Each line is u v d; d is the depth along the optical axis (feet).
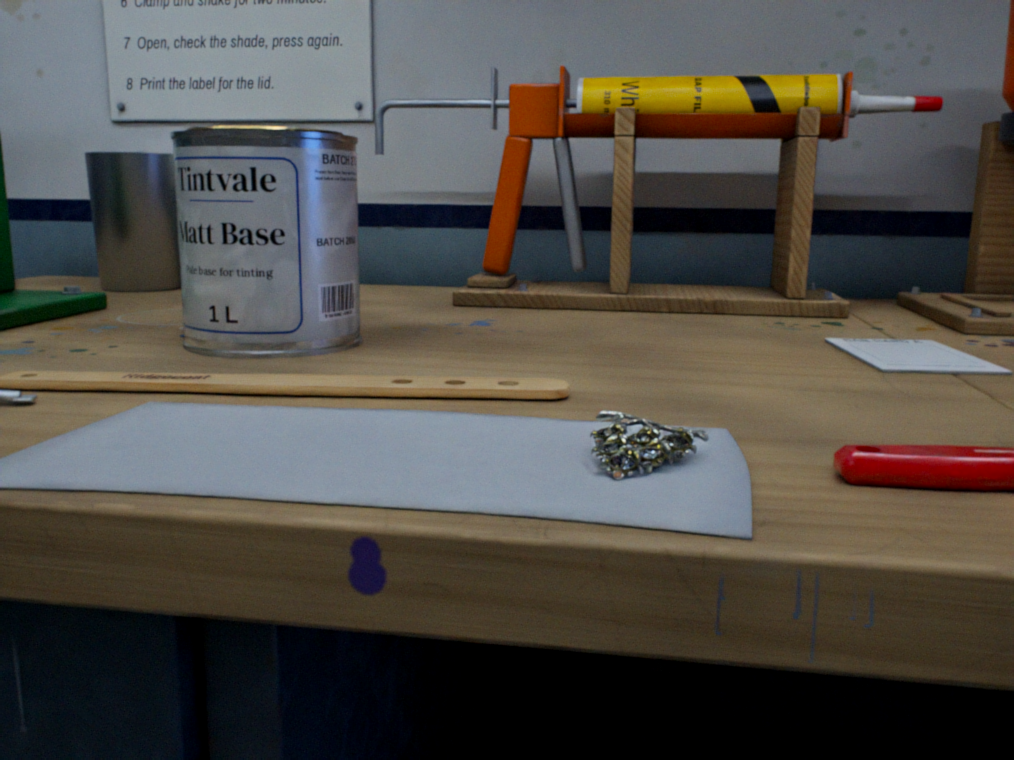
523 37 2.956
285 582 0.894
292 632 1.110
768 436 1.204
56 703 1.079
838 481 1.016
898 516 0.907
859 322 2.319
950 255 2.878
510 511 0.894
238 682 1.079
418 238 3.143
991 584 0.784
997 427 1.266
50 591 0.940
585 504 0.917
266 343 1.721
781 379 1.582
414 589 0.873
